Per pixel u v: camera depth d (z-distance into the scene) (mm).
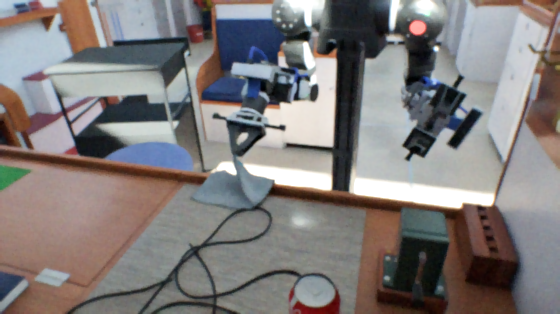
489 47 3459
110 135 1766
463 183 2170
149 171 863
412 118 744
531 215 502
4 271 627
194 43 5778
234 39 2738
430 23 732
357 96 912
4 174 912
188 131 2039
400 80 3792
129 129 1815
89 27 3151
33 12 2466
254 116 771
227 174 808
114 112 2021
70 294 577
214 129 2740
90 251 660
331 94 2320
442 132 2746
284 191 771
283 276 585
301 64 944
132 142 1780
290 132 2556
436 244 457
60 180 876
